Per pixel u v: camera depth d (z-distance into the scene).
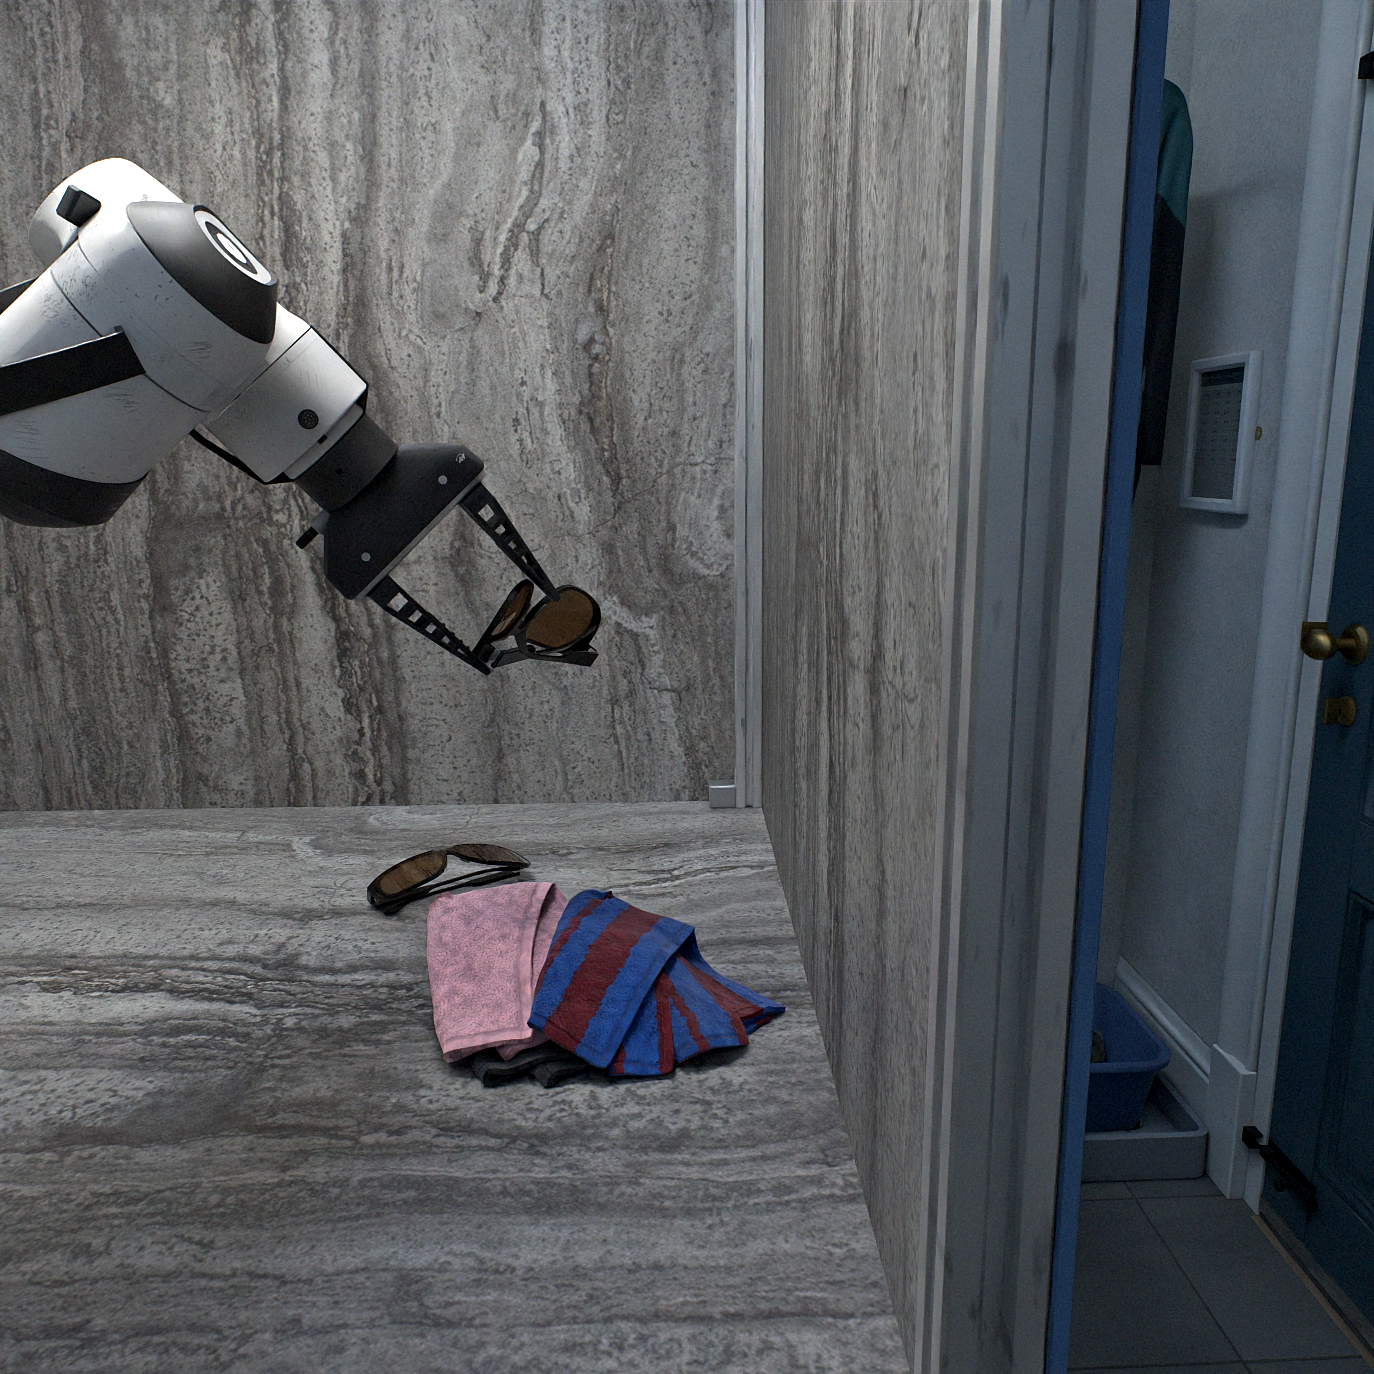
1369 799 1.468
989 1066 0.280
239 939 0.911
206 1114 0.668
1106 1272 1.634
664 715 1.240
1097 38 0.230
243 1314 0.512
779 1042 0.744
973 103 0.251
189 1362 0.485
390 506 0.685
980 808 0.265
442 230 1.128
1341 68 1.471
